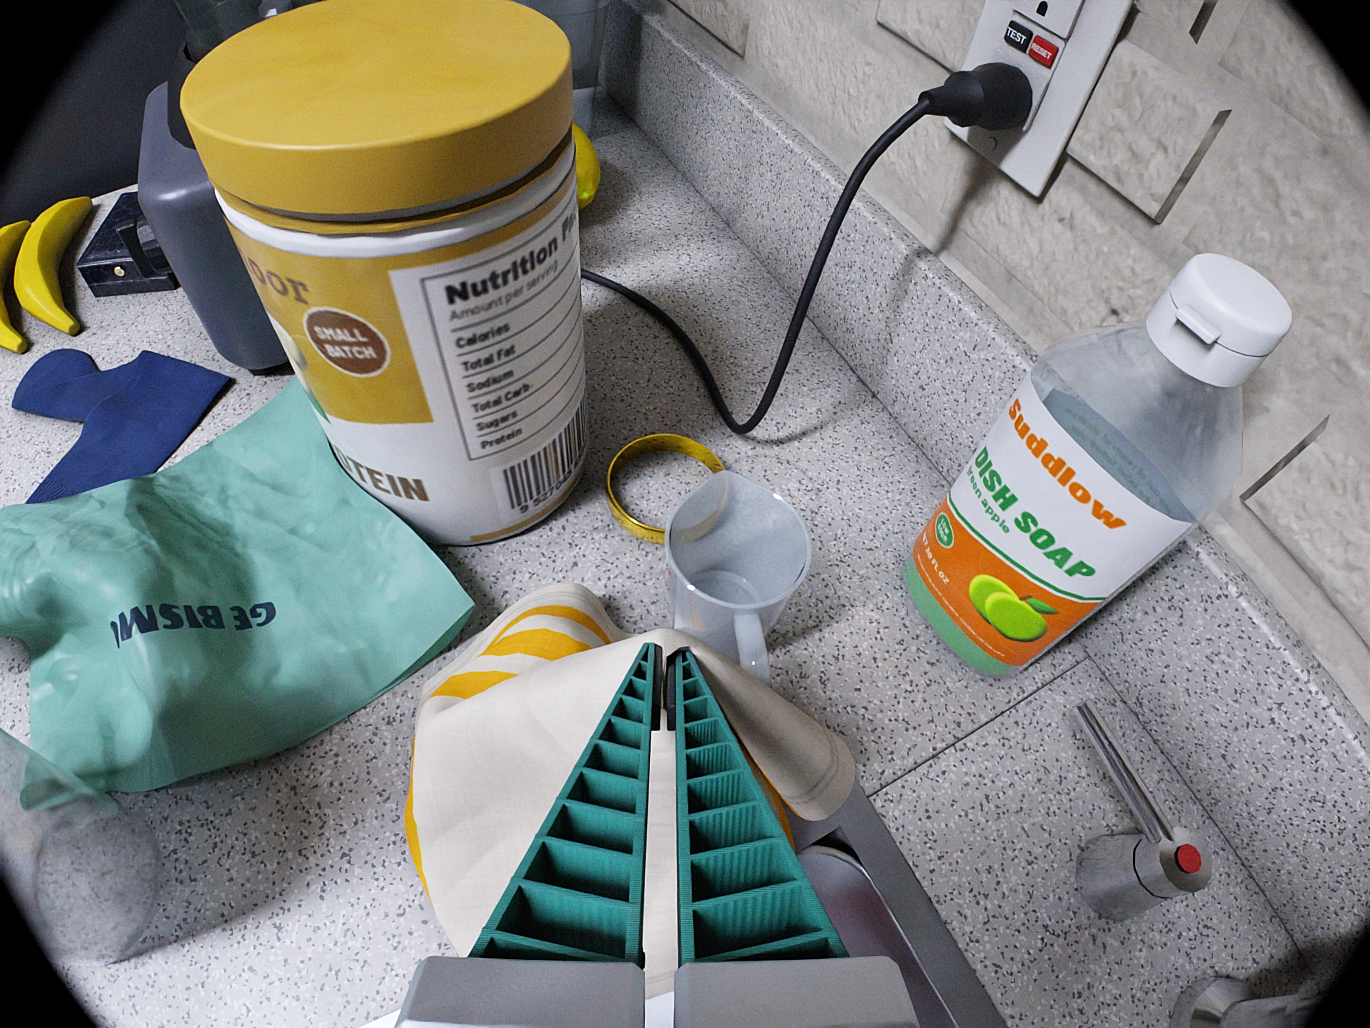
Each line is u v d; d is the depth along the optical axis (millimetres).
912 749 323
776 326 482
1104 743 273
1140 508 227
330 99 193
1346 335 216
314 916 256
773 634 349
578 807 111
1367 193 192
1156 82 241
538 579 352
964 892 288
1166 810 316
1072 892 291
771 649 344
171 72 308
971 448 388
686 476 399
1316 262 217
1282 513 257
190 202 303
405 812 261
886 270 399
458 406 272
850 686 337
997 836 303
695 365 451
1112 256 292
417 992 70
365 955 251
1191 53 229
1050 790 317
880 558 381
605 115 630
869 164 294
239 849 266
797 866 98
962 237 370
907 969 282
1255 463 267
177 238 314
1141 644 324
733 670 185
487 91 202
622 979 74
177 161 308
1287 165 213
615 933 91
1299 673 253
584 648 285
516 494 335
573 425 342
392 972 249
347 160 182
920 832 301
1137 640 326
